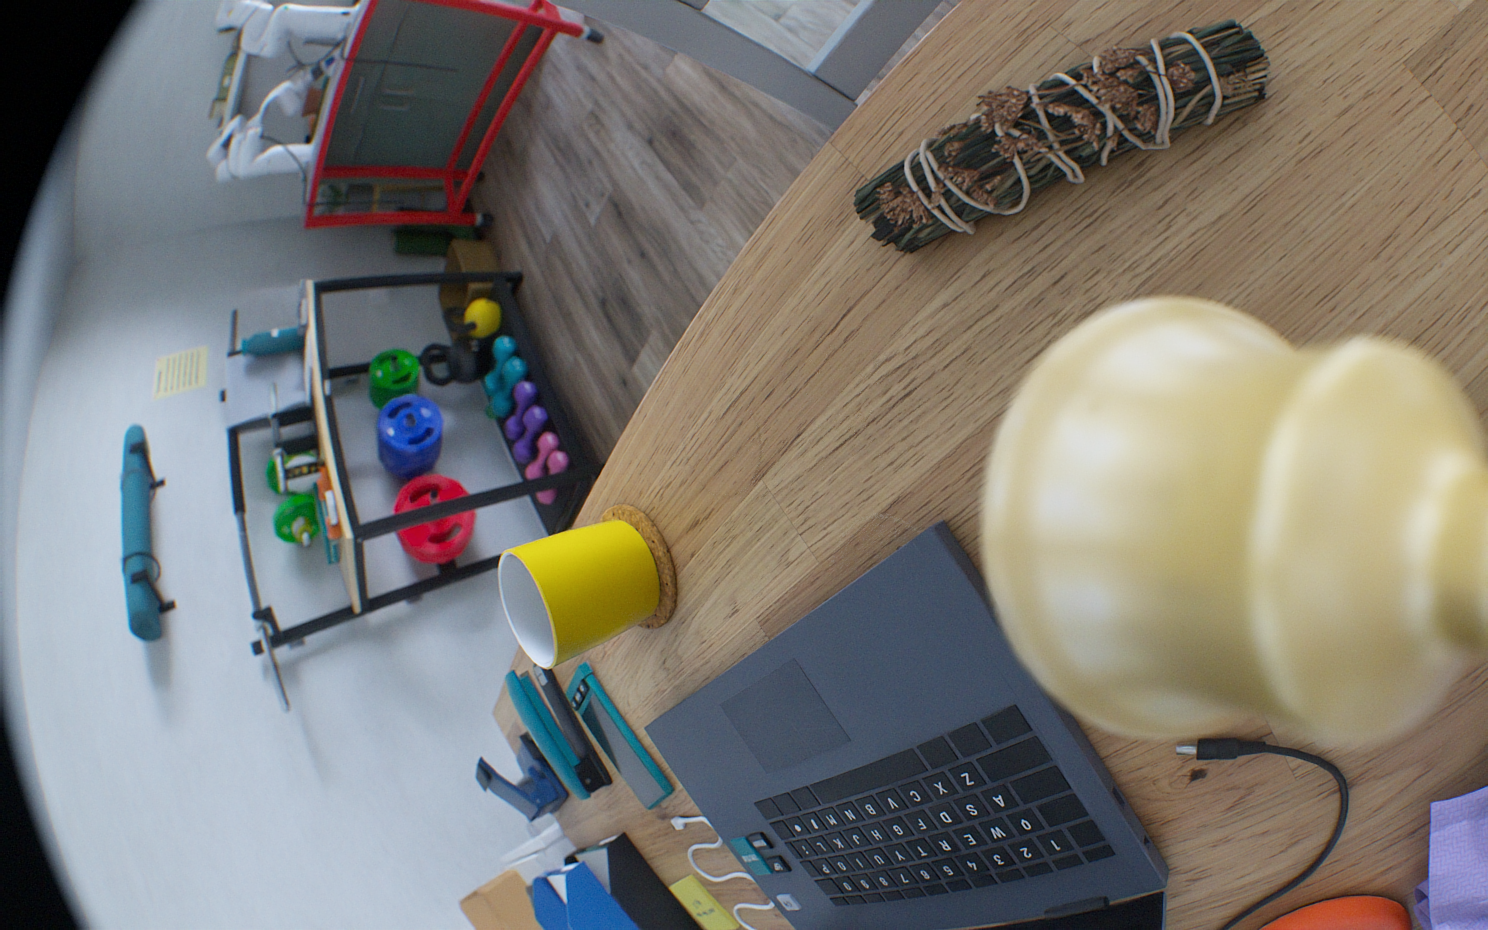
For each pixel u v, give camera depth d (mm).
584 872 493
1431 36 87
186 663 584
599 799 568
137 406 568
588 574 322
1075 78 158
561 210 1492
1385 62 109
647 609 368
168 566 612
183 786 431
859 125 236
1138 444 68
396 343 1584
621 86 1258
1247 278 175
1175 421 62
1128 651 73
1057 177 189
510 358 1554
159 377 664
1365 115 125
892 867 319
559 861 697
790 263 273
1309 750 195
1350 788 185
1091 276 206
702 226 1216
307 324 948
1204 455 54
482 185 1771
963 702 264
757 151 1094
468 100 1402
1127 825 234
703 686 365
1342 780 183
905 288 247
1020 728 250
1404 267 137
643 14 205
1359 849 183
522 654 572
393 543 1291
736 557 339
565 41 1355
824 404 283
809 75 304
